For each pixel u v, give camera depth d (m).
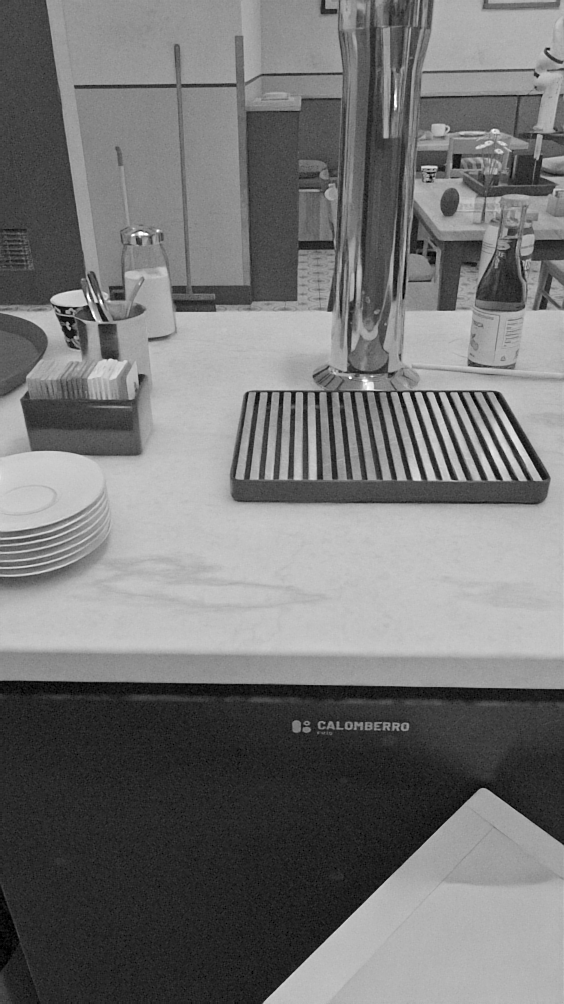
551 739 0.538
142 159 3.919
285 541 0.565
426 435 0.708
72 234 4.128
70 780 0.579
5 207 4.068
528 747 0.543
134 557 0.549
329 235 5.366
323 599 0.504
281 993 0.440
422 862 0.509
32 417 0.669
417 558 0.543
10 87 3.770
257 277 4.274
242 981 0.725
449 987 0.441
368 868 0.625
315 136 5.379
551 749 0.543
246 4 3.864
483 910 0.480
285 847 0.614
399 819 0.590
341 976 0.447
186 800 0.587
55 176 3.977
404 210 0.715
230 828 0.604
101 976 0.728
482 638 0.469
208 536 0.572
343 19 0.644
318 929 0.674
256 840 0.610
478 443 0.654
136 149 3.895
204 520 0.592
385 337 0.770
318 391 0.759
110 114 3.816
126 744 0.556
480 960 0.454
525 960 0.454
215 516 0.597
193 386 0.831
